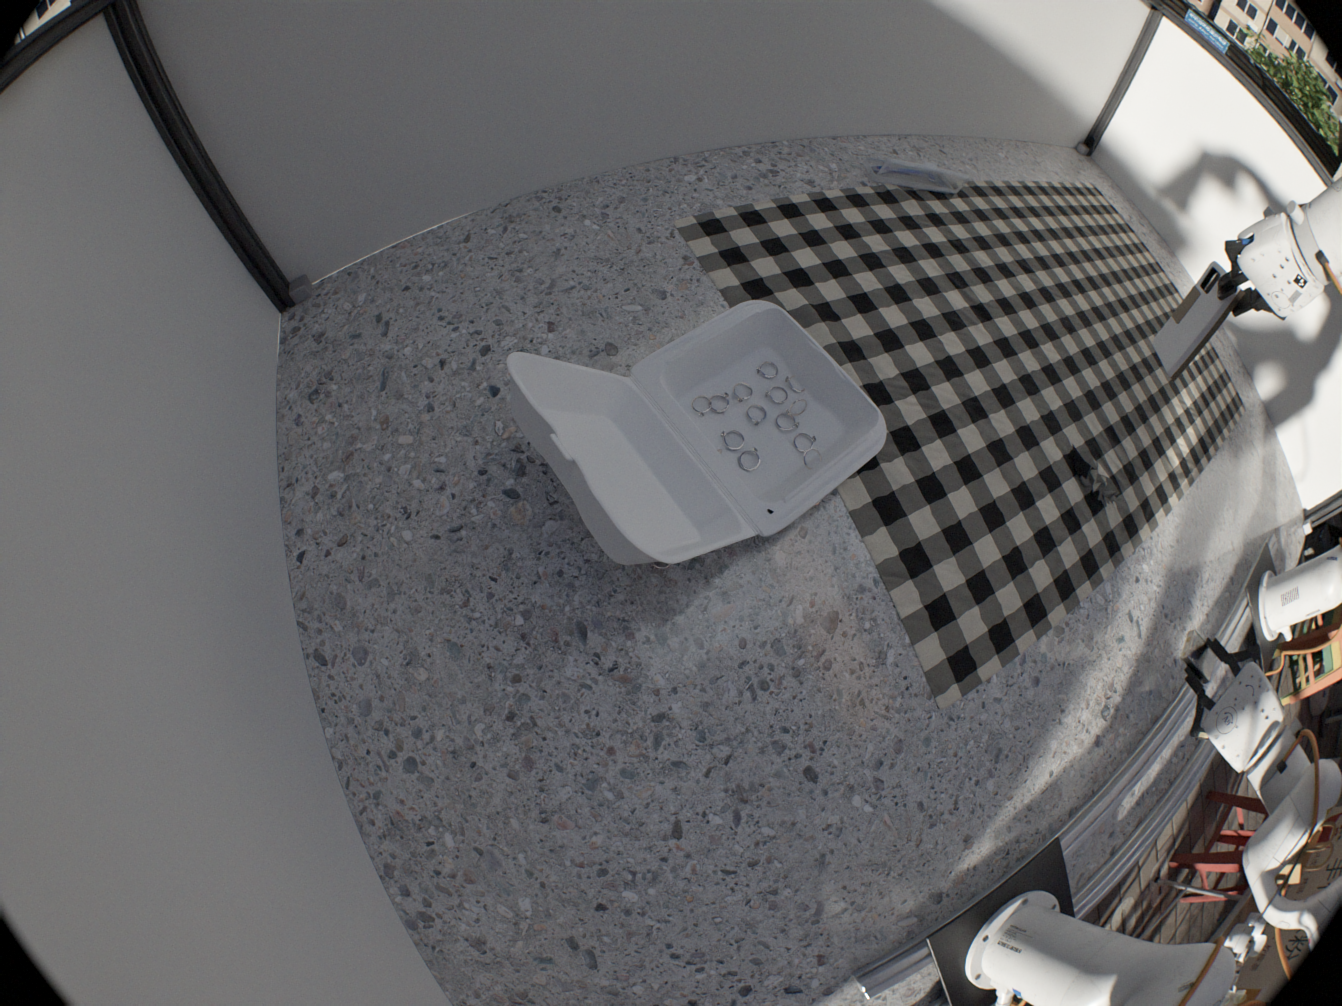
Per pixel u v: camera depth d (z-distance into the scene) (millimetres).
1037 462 545
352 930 276
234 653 331
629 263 628
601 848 400
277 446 532
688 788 424
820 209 680
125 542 229
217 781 236
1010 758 424
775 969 350
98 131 153
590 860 395
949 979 301
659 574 494
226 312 447
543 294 608
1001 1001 256
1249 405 628
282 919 210
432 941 346
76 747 114
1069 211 761
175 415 327
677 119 651
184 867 154
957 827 400
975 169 771
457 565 491
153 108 228
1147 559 502
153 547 263
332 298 614
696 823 411
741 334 554
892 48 590
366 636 461
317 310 607
